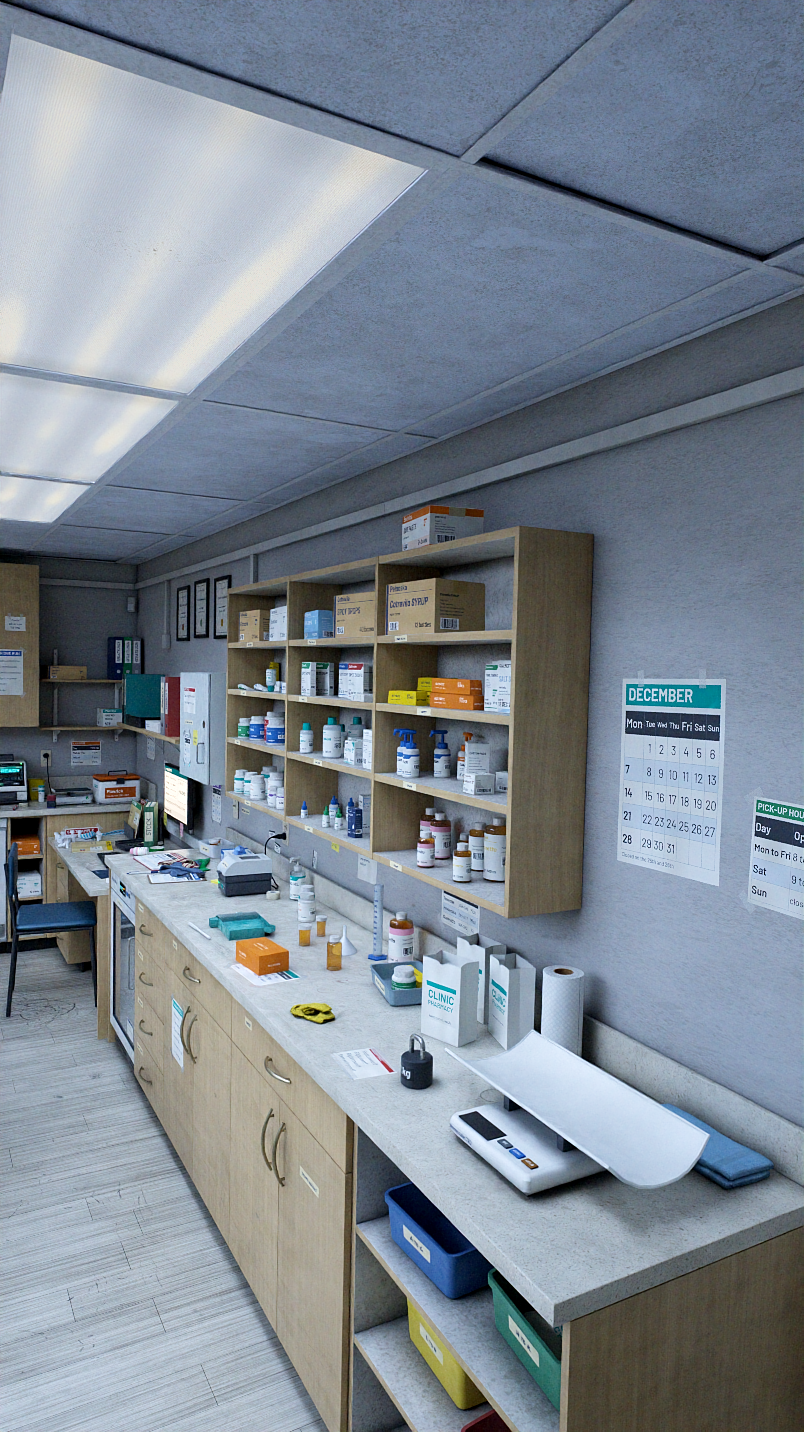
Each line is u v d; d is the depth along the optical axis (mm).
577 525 2224
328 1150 2070
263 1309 2460
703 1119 1851
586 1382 1366
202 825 5076
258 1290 2494
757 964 1760
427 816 2734
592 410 2173
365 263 1588
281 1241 2337
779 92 1117
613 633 2113
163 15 999
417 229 1461
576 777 2186
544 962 2350
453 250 1531
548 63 1061
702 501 1874
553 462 2265
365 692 2955
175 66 1069
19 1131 3546
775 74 1084
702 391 1872
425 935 2843
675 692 1942
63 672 6055
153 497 3876
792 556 1685
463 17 991
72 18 1007
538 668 2112
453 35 1019
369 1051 2187
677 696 1937
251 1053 2533
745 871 1784
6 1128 3566
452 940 2747
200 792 5106
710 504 1856
